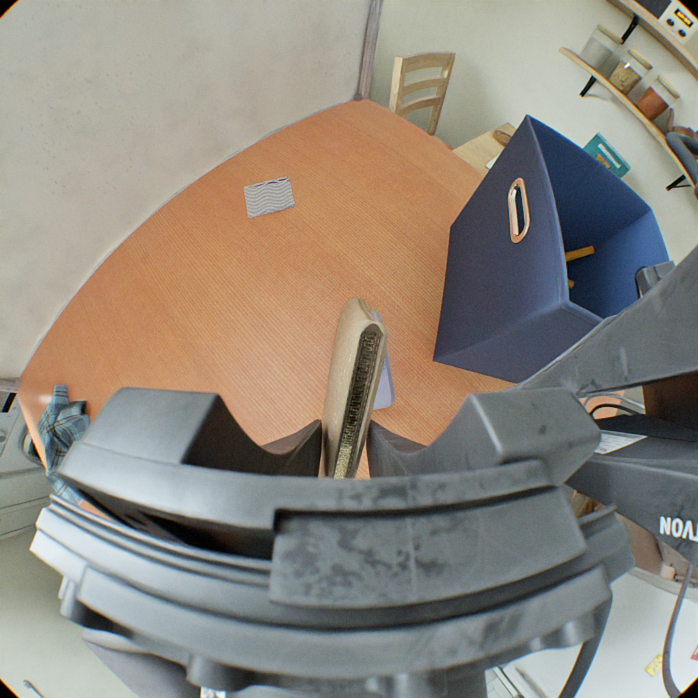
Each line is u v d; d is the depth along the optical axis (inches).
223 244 17.34
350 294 17.29
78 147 8.31
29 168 6.21
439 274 18.14
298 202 18.46
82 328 15.19
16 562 16.70
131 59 6.35
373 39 14.66
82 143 8.35
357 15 11.95
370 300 17.32
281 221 18.02
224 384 15.55
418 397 16.34
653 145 15.80
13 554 17.34
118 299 15.92
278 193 18.32
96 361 14.88
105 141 9.67
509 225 10.01
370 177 19.50
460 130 43.19
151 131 11.85
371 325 4.16
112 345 15.24
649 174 19.65
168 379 15.25
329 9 10.47
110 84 6.80
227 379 15.62
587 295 15.02
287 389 15.82
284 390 15.79
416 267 18.09
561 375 2.23
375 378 4.16
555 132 8.42
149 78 8.34
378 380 4.24
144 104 9.71
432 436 15.93
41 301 12.94
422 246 18.49
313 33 12.33
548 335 8.39
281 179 18.68
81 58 3.95
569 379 2.13
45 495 29.07
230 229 17.62
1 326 9.94
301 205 18.42
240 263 17.15
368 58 16.83
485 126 38.39
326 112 21.19
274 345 16.26
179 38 7.21
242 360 15.92
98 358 14.94
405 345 16.92
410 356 16.81
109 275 16.20
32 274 10.79
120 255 16.60
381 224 18.58
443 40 27.22
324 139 20.18
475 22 20.48
